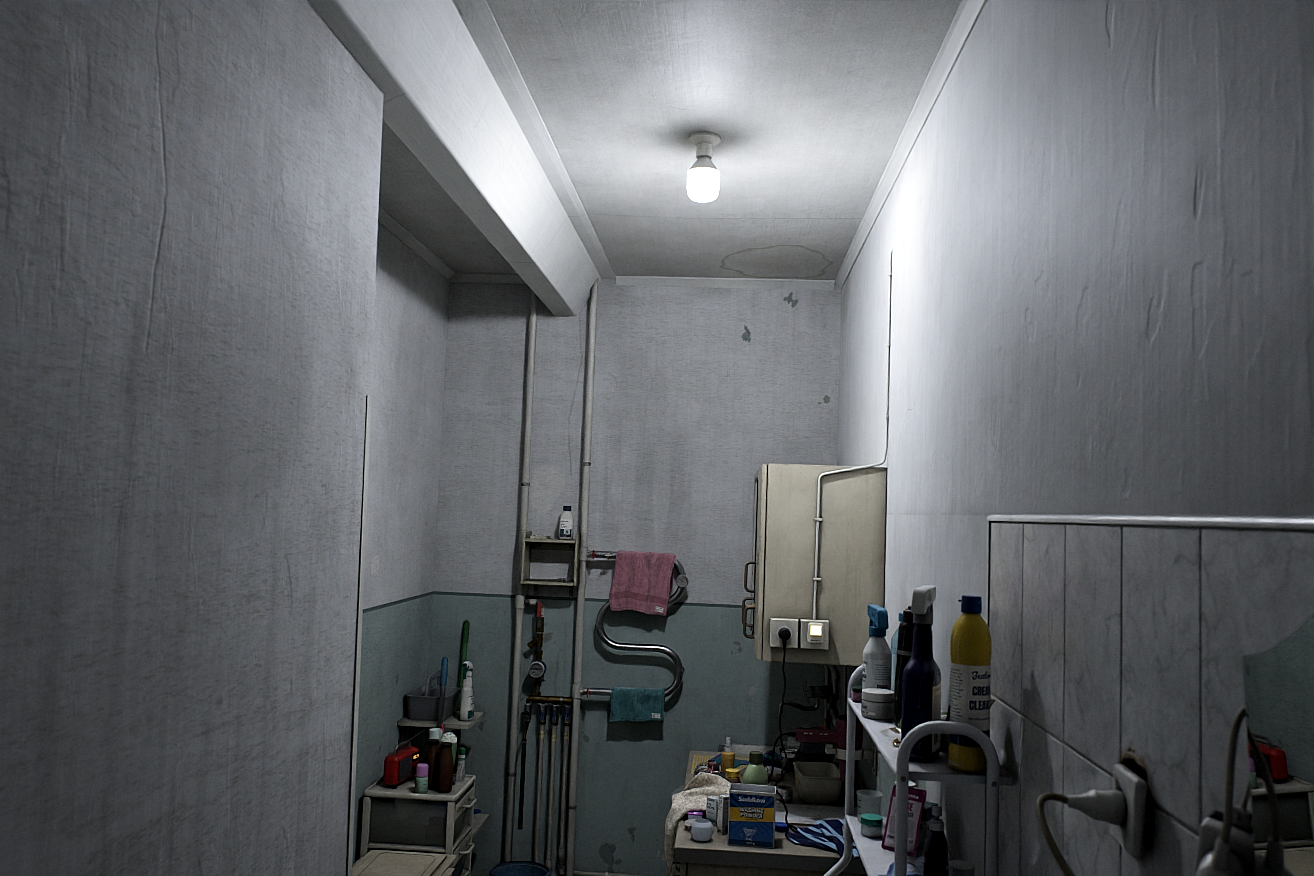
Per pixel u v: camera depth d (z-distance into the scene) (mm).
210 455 1512
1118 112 1307
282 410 1752
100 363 1244
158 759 1386
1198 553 1026
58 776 1179
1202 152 1066
